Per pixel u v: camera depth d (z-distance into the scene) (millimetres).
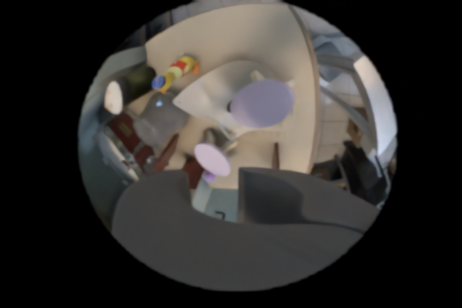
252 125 189
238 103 173
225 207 592
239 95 162
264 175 64
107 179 363
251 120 183
